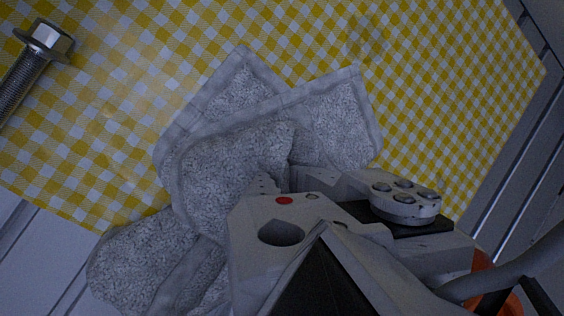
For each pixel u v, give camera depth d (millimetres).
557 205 350
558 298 302
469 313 51
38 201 173
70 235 184
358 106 233
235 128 200
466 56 271
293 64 215
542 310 52
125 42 178
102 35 174
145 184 193
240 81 200
